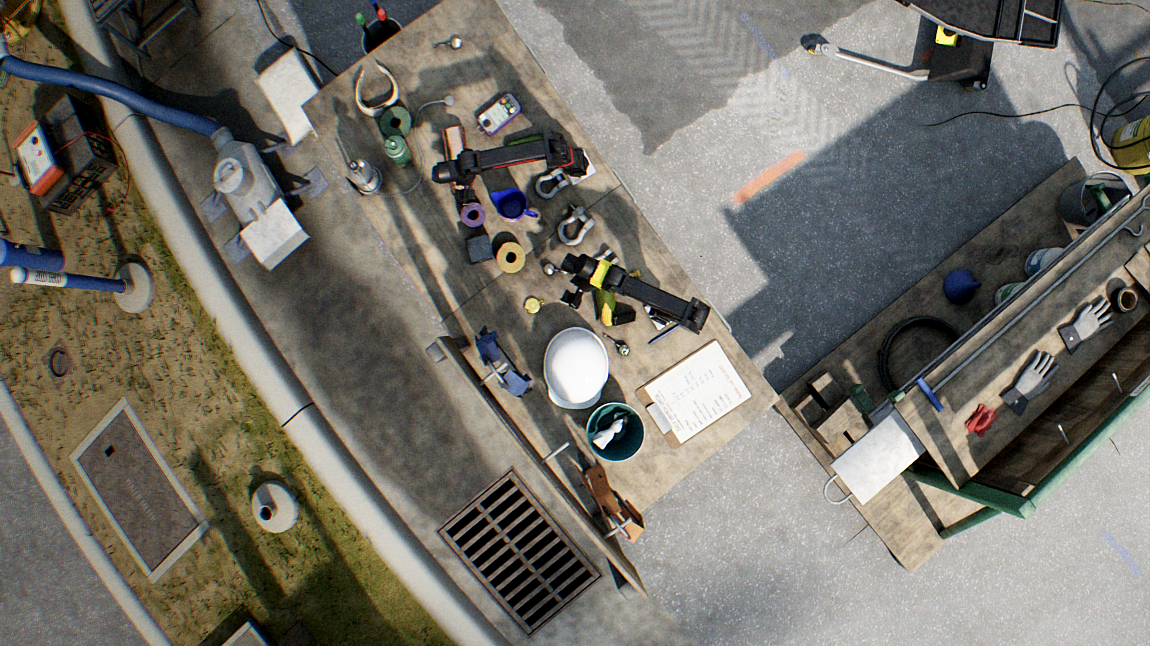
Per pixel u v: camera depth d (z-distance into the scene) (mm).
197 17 2901
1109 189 4348
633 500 2873
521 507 4071
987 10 3556
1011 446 3518
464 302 2673
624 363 2874
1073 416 3417
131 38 2651
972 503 4187
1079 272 3512
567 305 2805
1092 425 3116
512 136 2736
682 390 2942
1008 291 4134
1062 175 4400
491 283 2709
